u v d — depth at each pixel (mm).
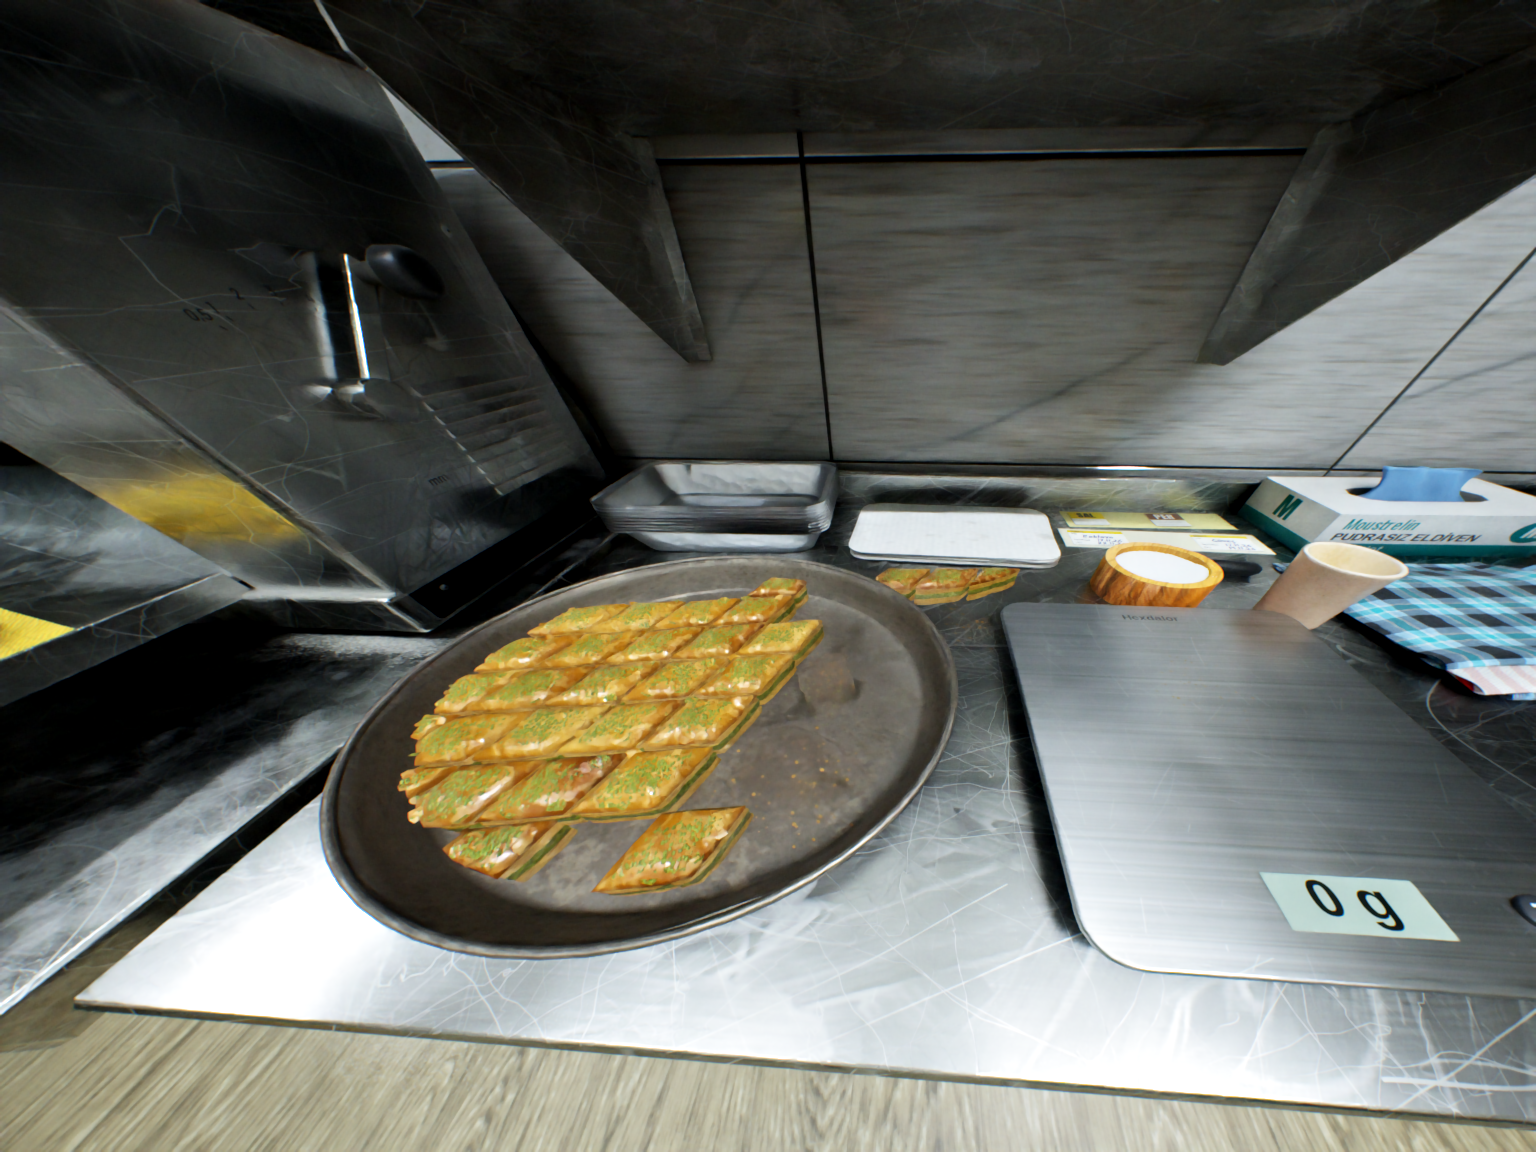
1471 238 358
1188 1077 150
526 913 183
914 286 404
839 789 237
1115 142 327
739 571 388
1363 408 468
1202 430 496
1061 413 490
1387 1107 145
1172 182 342
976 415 497
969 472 556
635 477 458
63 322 183
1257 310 378
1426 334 412
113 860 217
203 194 216
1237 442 505
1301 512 450
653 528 408
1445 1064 153
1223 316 406
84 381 193
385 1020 162
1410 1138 611
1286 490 468
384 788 220
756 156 343
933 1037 159
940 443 526
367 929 186
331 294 265
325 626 332
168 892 209
